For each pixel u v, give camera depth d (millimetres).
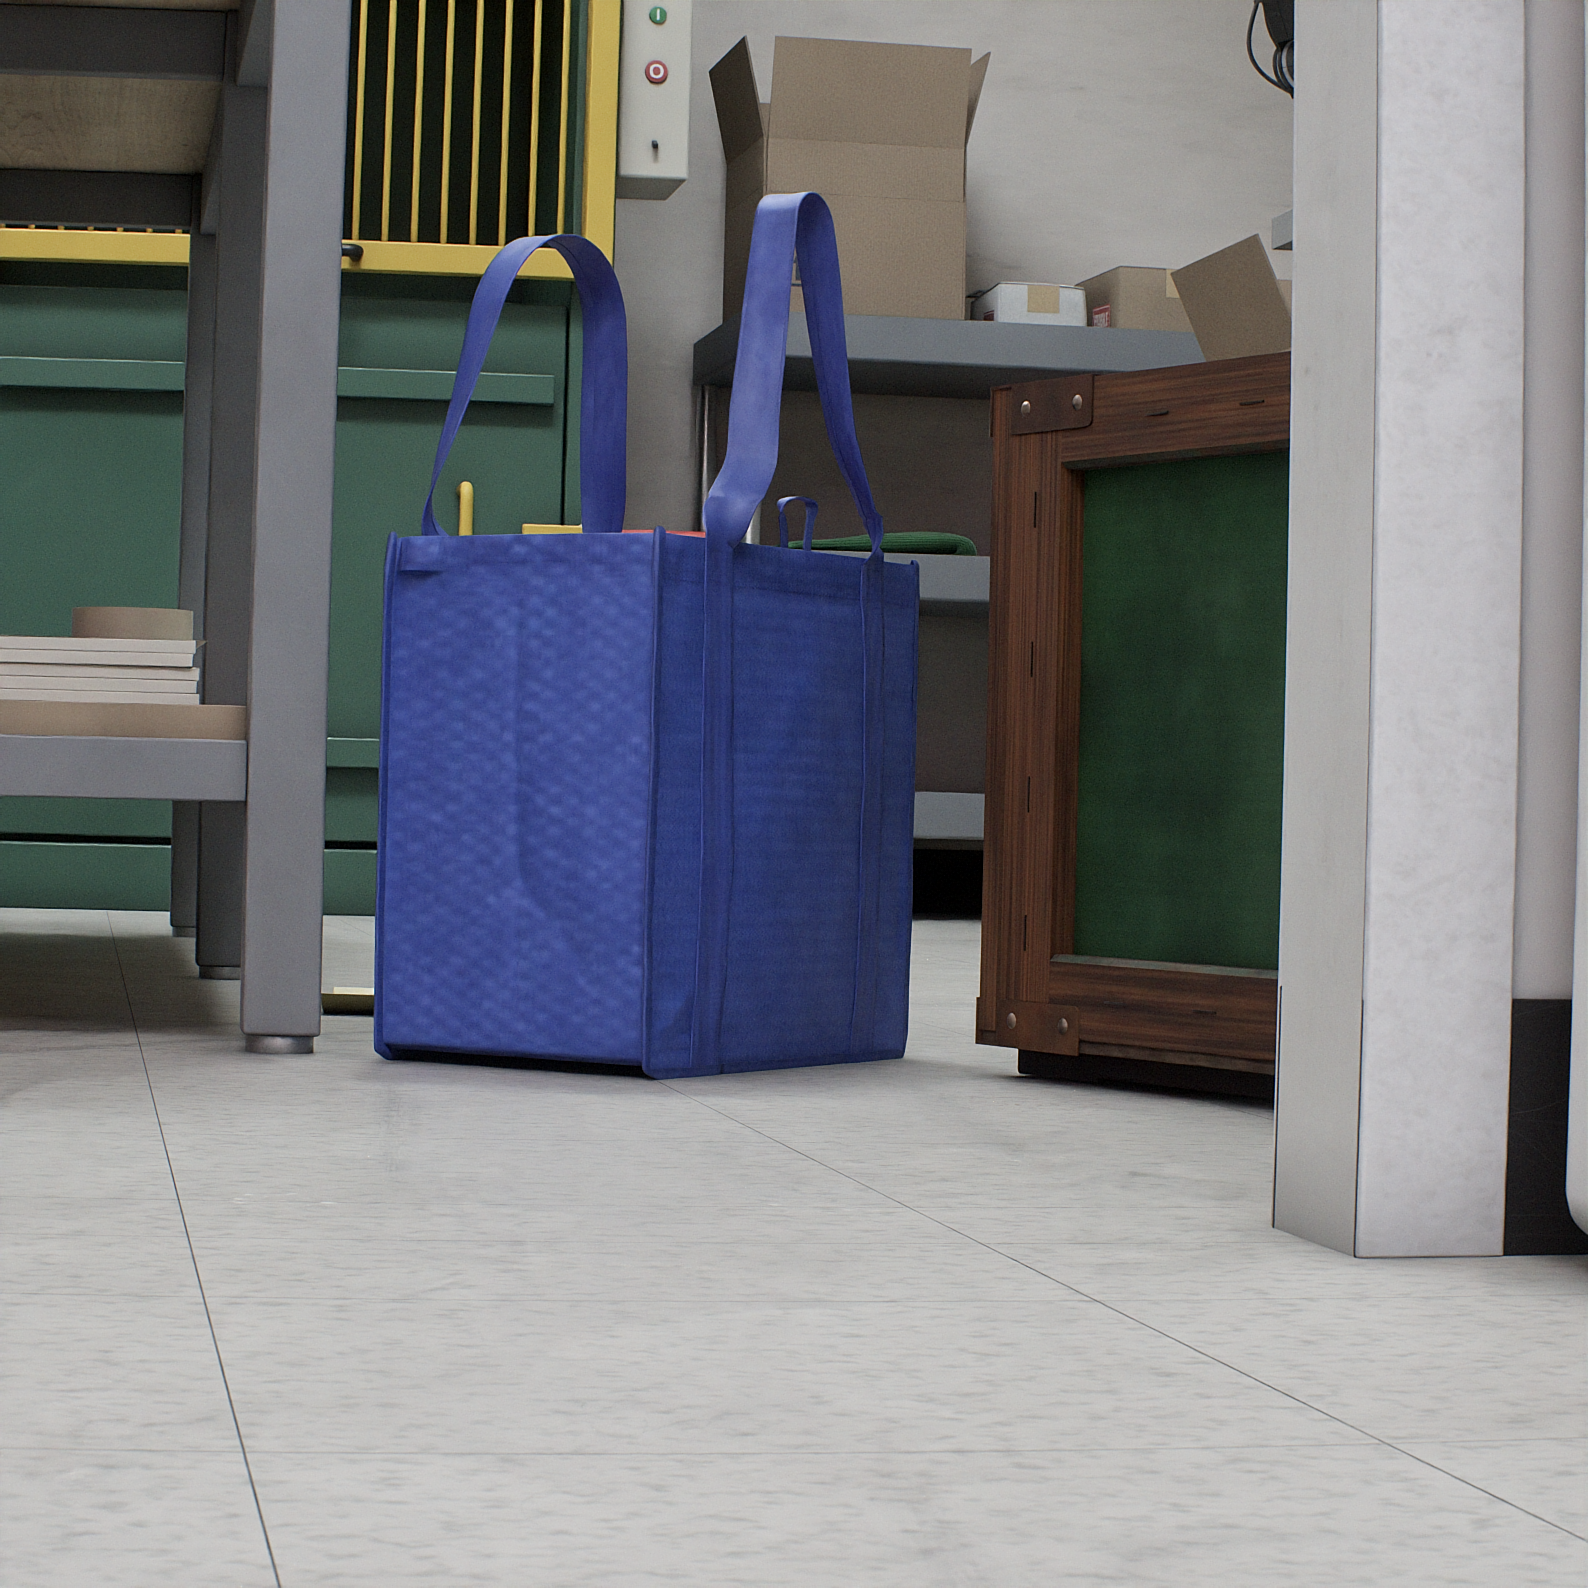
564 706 2364
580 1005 2361
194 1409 1041
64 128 4047
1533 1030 1483
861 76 5685
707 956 2377
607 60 5270
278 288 2470
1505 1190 1479
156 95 3847
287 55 2471
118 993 3132
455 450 5295
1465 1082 1475
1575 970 1431
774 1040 2450
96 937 4268
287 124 2471
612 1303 1294
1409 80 1471
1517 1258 1473
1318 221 1546
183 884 4340
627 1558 854
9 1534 853
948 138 5732
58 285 5785
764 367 2425
